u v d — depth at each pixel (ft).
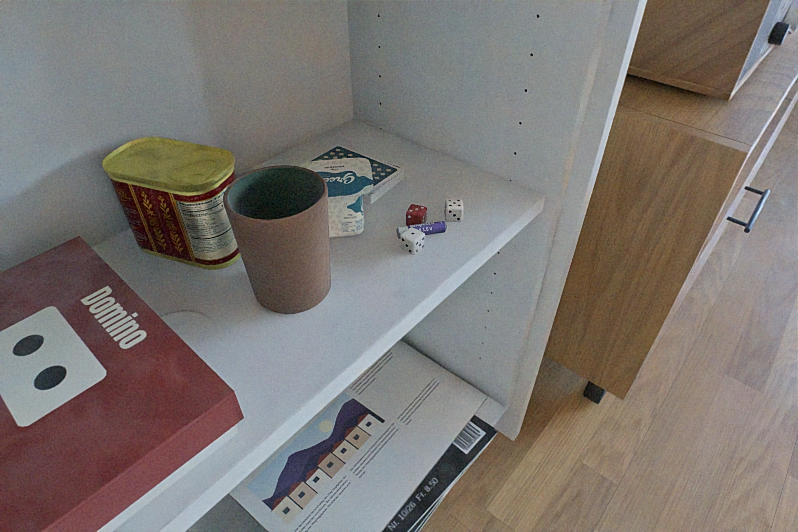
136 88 1.360
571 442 2.644
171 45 1.382
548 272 1.907
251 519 2.029
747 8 1.641
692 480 2.483
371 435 2.229
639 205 1.947
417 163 1.804
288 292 1.197
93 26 1.212
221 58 1.515
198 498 0.918
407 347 2.598
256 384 1.103
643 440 2.650
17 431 0.854
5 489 0.777
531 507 2.392
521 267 1.898
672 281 2.018
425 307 1.317
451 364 2.543
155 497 0.915
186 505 0.906
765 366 3.007
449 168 1.779
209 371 0.954
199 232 1.283
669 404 2.814
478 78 1.601
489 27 1.486
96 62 1.254
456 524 2.334
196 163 1.282
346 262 1.405
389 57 1.792
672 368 3.000
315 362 1.149
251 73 1.618
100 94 1.295
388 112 1.934
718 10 1.697
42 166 1.263
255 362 1.147
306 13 1.676
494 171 1.751
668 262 1.988
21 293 1.107
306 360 1.153
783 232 4.005
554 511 2.377
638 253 2.055
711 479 2.485
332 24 1.781
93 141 1.334
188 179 1.225
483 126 1.684
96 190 1.398
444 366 2.594
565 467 2.541
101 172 1.387
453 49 1.605
